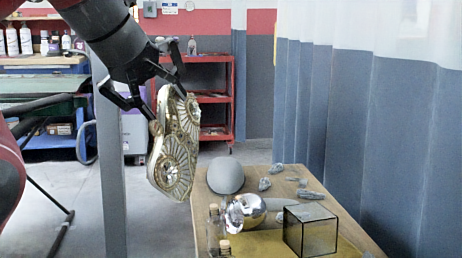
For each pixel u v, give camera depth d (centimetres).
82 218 274.2
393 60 116.9
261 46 424.8
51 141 381.4
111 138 159.5
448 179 95.7
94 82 153.7
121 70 64.2
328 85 172.9
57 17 376.1
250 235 91.8
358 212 153.8
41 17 374.6
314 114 179.5
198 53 413.9
